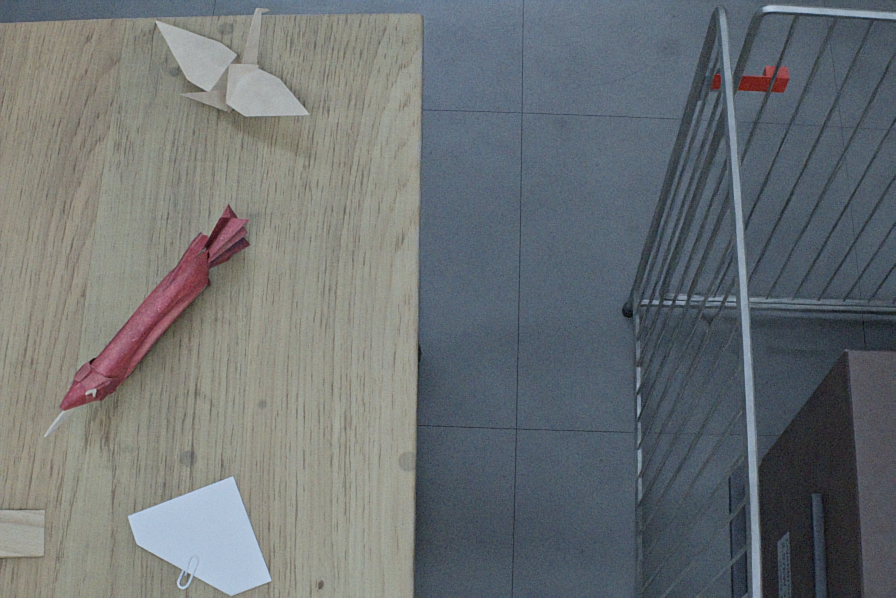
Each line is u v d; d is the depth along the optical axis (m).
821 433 1.144
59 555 0.809
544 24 1.777
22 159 0.937
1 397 0.856
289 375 0.861
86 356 0.868
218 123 0.946
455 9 1.791
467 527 1.479
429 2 1.797
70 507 0.823
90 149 0.939
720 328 1.579
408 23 0.982
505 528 1.478
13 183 0.928
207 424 0.847
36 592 0.798
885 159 1.678
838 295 1.595
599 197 1.660
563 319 1.588
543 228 1.642
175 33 0.940
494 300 1.601
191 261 0.849
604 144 1.693
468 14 1.786
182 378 0.861
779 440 1.307
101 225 0.911
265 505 0.823
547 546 1.468
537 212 1.652
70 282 0.893
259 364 0.864
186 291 0.852
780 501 1.288
